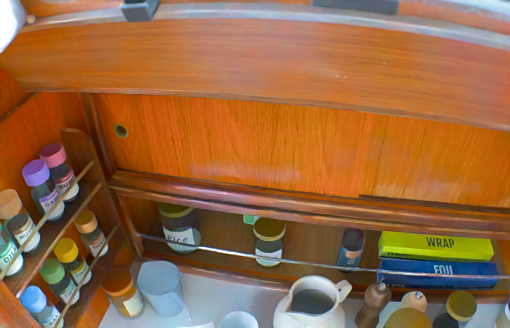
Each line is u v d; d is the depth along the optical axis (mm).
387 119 519
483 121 365
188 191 636
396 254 816
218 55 354
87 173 587
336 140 547
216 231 925
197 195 637
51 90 470
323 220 610
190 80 405
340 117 523
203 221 955
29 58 399
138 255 803
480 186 548
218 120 570
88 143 544
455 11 237
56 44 365
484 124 367
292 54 334
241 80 390
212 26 314
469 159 523
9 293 367
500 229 542
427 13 249
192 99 557
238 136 581
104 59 386
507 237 549
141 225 884
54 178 500
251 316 648
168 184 641
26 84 468
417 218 566
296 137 559
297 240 896
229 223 949
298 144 566
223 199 629
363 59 320
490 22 235
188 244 777
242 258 850
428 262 750
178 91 430
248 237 907
